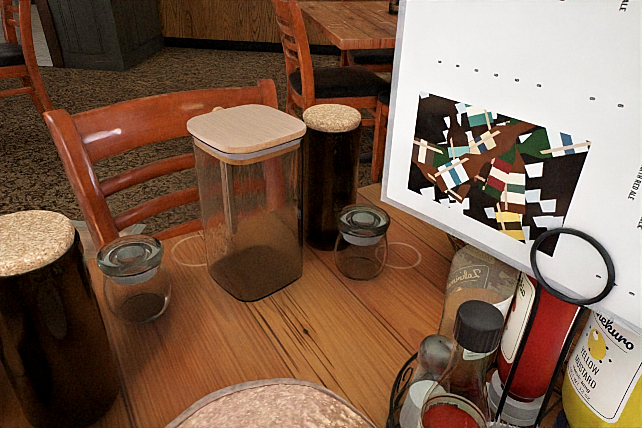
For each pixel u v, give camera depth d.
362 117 3.296
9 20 2.740
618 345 0.333
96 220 0.866
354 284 0.605
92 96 3.491
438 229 0.718
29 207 2.181
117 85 3.729
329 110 0.598
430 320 0.554
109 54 3.992
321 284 0.603
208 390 0.465
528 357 0.382
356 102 2.330
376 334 0.533
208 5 4.586
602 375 0.350
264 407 0.291
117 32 3.908
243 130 0.500
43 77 3.829
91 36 3.929
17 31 5.152
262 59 4.547
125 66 4.052
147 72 4.056
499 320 0.289
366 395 0.465
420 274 0.625
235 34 4.703
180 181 2.433
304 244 0.676
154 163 0.955
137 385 0.468
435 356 0.365
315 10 2.370
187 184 2.408
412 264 0.643
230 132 0.494
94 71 4.023
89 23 3.878
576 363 0.379
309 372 0.486
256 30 4.669
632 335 0.321
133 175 0.926
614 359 0.338
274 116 0.538
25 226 0.360
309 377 0.481
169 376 0.478
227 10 4.596
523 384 0.395
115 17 3.866
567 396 0.391
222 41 4.776
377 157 2.402
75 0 3.797
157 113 0.943
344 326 0.542
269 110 0.554
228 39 4.732
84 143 0.848
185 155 0.990
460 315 0.291
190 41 4.800
